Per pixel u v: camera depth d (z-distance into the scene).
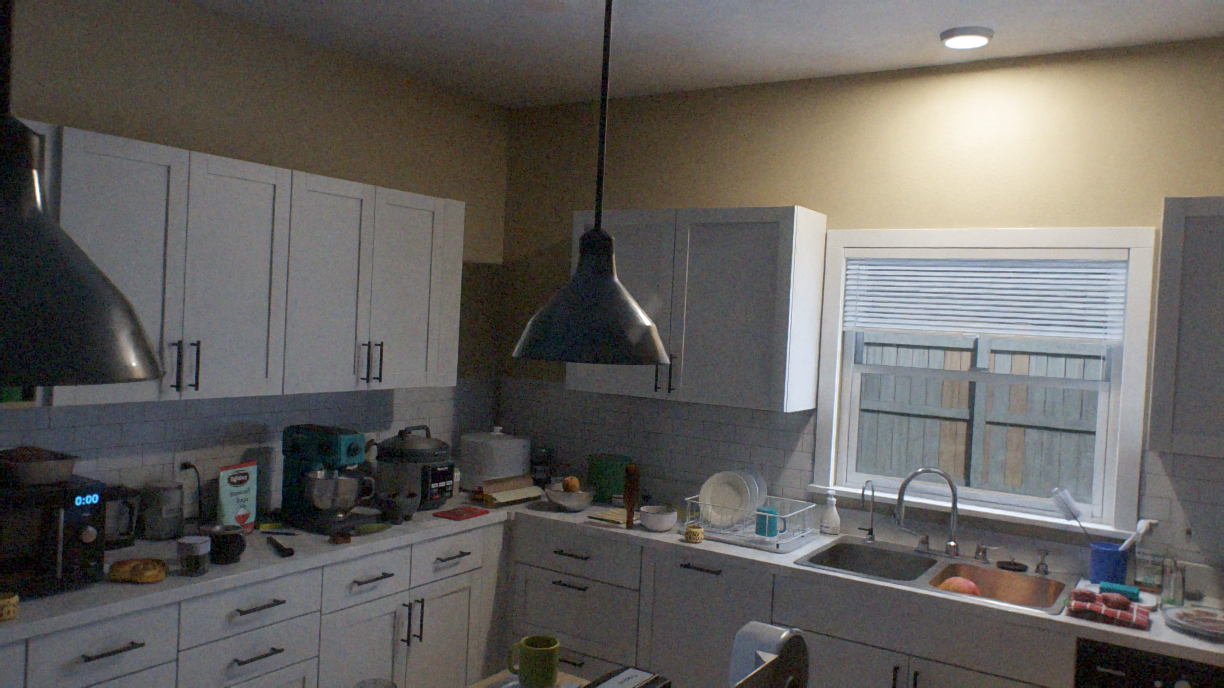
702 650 3.351
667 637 3.430
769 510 3.413
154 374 0.801
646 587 3.471
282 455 3.608
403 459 3.664
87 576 2.522
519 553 3.800
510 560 3.831
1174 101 3.097
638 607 3.492
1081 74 3.249
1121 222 3.178
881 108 3.630
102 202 2.661
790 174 3.833
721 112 4.008
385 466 3.696
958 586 2.966
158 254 2.810
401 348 3.673
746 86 3.945
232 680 2.763
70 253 0.774
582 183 4.402
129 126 3.042
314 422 3.728
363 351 3.499
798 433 3.801
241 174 3.023
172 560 2.846
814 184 3.777
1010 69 3.375
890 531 3.577
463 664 3.648
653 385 3.797
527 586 3.787
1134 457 3.138
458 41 3.517
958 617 2.863
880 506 3.620
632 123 4.253
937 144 3.513
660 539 3.431
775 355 3.508
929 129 3.530
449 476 3.758
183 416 3.250
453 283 3.894
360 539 3.213
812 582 3.119
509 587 3.832
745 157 3.944
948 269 3.493
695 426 4.059
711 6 2.983
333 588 3.067
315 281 3.305
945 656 2.883
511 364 4.627
